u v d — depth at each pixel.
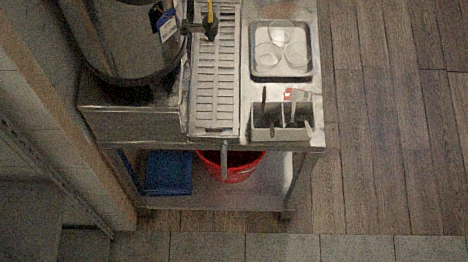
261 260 1.950
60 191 1.357
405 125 2.190
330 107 2.224
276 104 1.263
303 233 1.994
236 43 1.378
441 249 1.967
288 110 1.296
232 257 1.955
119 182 1.680
